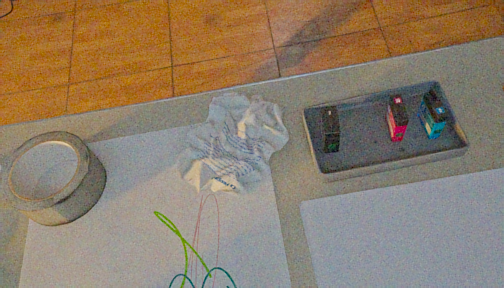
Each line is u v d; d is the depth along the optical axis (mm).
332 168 534
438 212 493
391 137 542
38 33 1904
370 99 567
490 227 479
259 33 1759
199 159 551
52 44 1863
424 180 517
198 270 495
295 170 543
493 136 535
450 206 494
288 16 1785
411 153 532
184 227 523
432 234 481
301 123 576
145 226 530
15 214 561
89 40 1851
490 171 509
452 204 495
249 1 1855
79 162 528
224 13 1838
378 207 503
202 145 572
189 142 577
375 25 1704
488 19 1647
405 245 479
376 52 1638
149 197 549
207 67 1704
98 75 1749
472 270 459
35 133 621
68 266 517
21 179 549
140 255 513
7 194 518
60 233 539
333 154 544
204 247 508
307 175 538
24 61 1831
